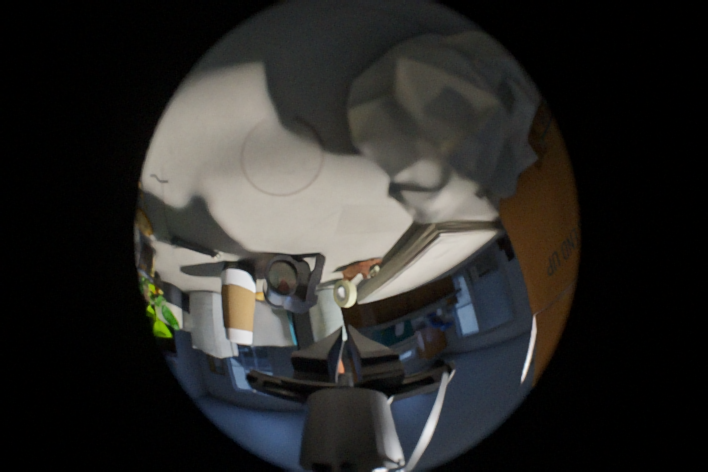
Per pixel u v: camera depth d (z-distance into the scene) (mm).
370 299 476
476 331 2412
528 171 109
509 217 156
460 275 3042
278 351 2361
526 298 1334
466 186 53
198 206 90
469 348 2402
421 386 79
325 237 195
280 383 77
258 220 137
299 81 59
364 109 51
